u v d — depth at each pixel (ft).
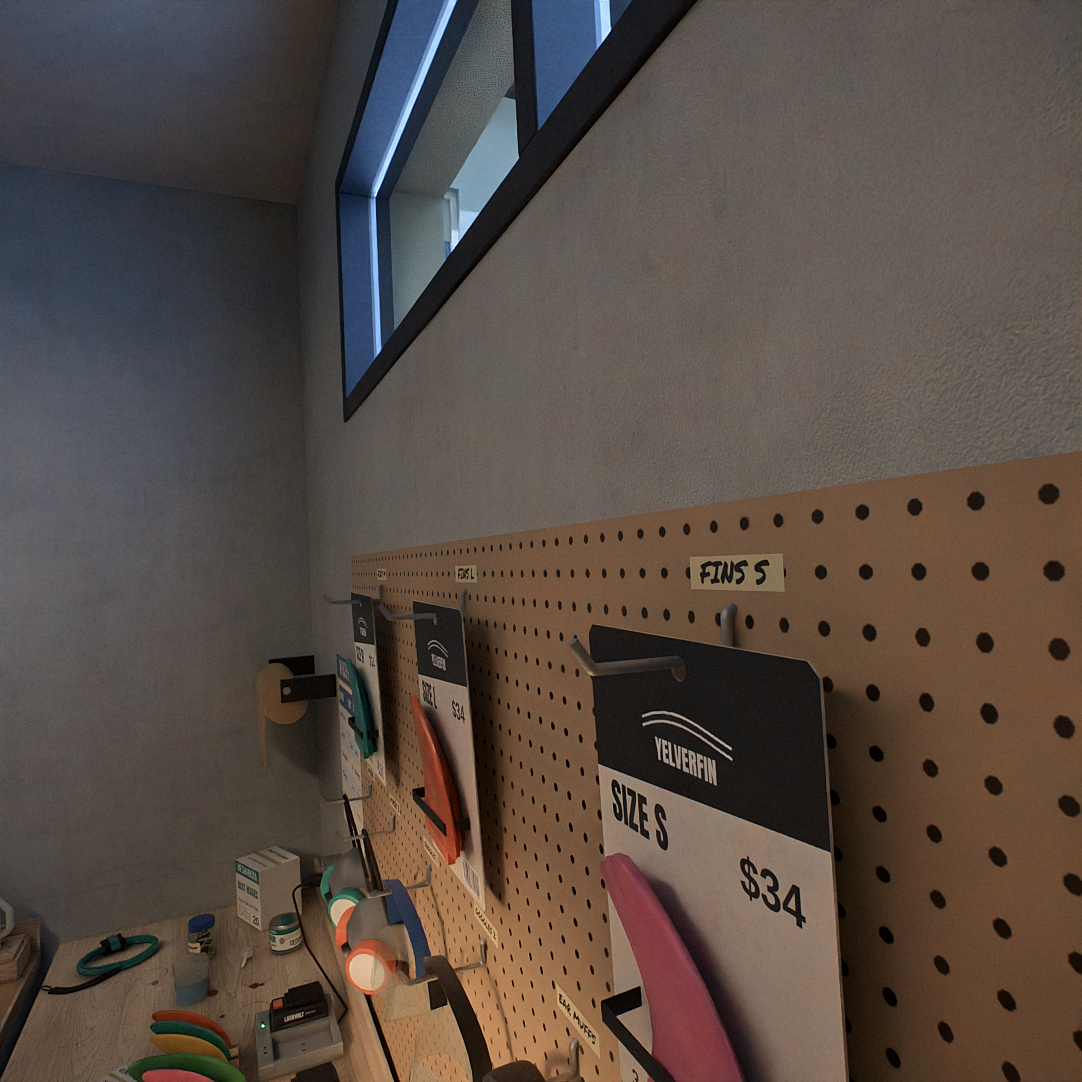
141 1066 4.296
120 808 6.998
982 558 0.825
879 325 1.041
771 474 1.258
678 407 1.504
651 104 1.553
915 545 0.906
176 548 7.307
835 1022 0.915
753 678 1.016
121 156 6.844
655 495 1.595
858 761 0.999
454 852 2.261
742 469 1.327
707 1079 1.044
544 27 2.081
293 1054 4.862
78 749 6.877
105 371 7.112
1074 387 0.805
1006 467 0.796
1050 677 0.761
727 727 1.077
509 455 2.379
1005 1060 0.818
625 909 1.301
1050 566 0.757
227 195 7.653
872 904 0.984
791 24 1.174
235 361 7.617
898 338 1.012
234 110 6.254
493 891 2.426
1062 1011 0.760
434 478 3.208
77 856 6.833
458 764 2.399
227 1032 5.293
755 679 1.013
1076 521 0.732
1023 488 0.780
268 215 7.819
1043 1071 0.780
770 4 1.216
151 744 7.134
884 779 0.960
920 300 0.978
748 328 1.298
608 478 1.784
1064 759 0.750
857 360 1.079
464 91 4.405
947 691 0.871
